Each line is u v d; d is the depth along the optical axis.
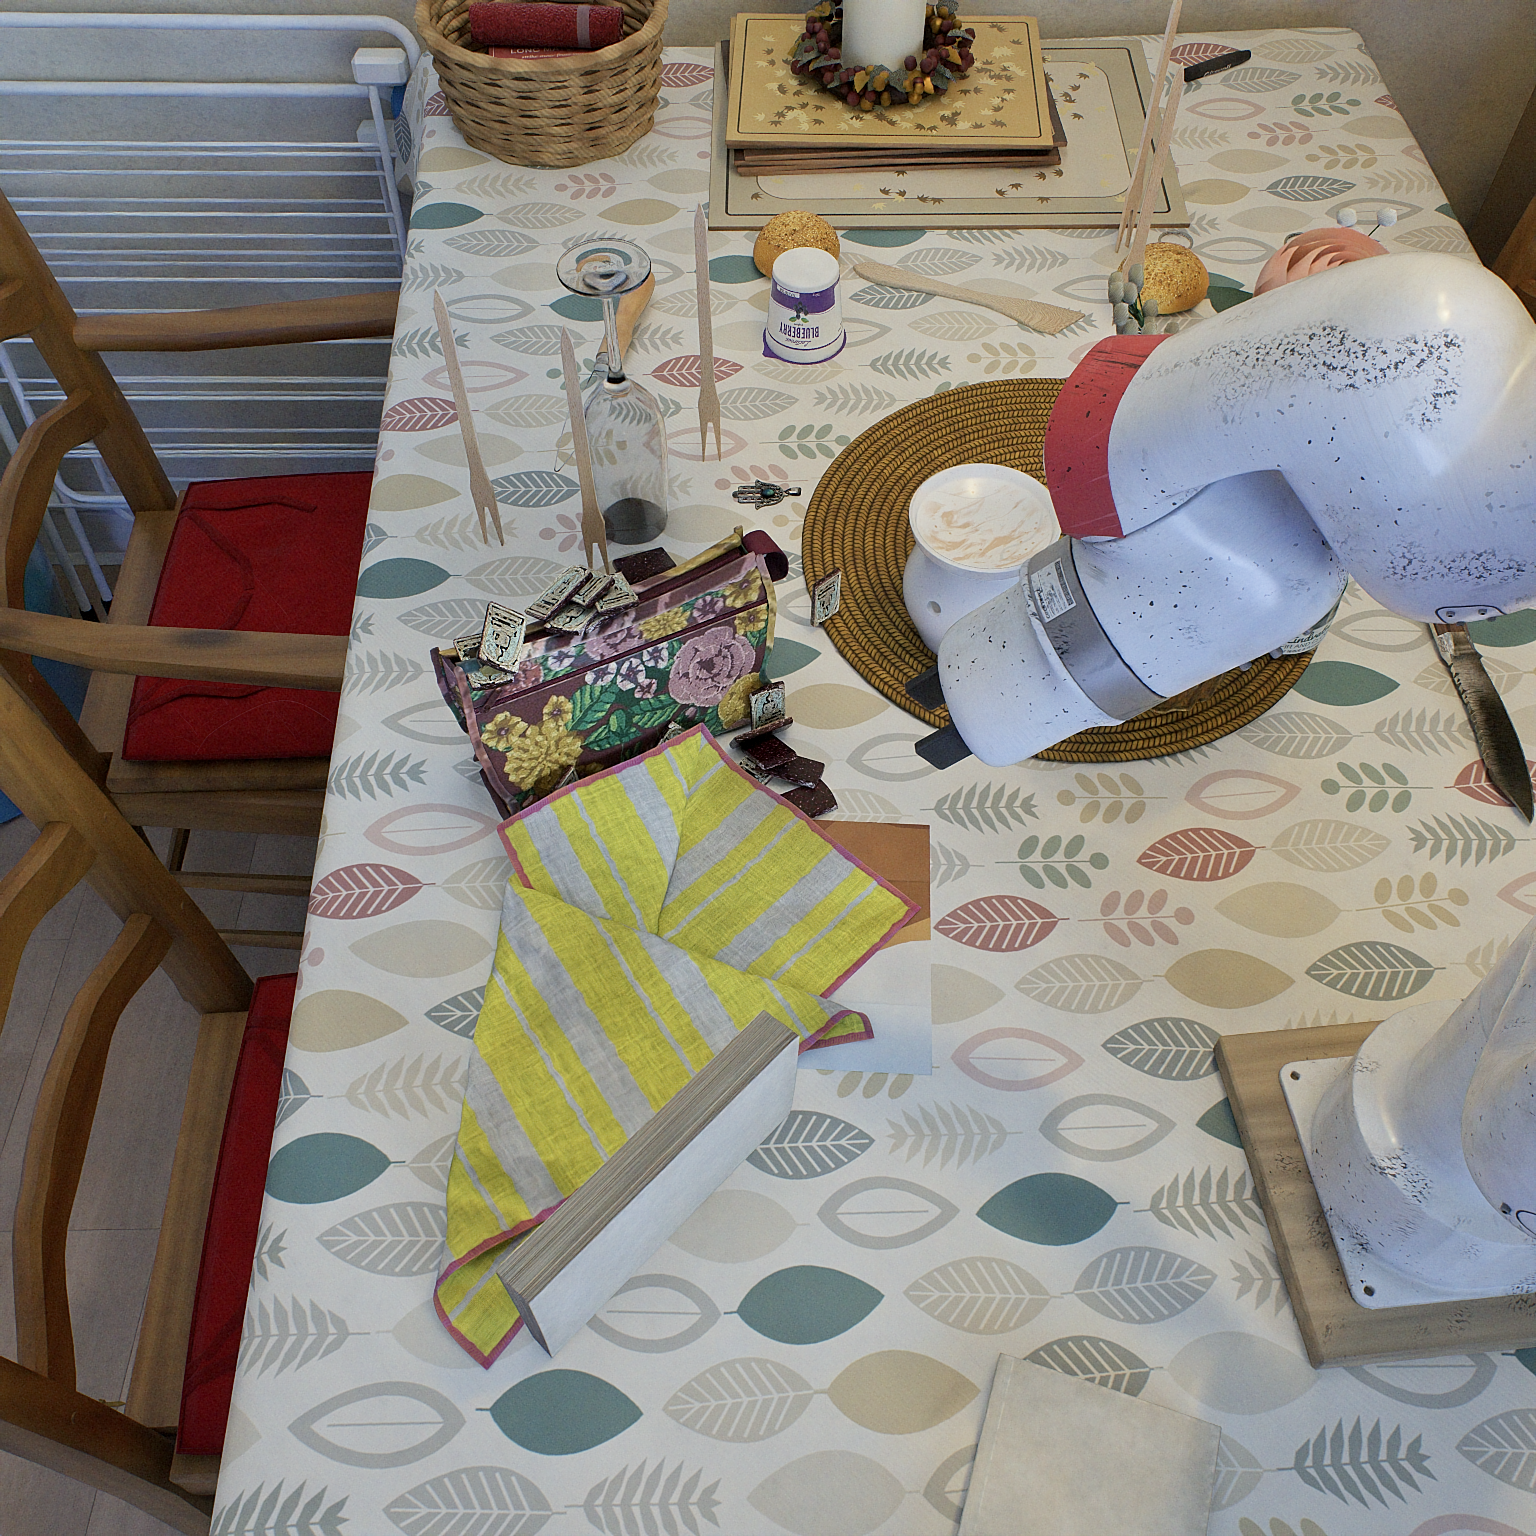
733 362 1.171
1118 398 0.509
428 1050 0.824
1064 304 1.212
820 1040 0.826
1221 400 0.467
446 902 0.880
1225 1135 0.796
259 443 1.948
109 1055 1.661
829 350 1.168
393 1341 0.733
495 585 1.030
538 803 0.878
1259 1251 0.760
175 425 1.923
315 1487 0.694
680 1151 0.681
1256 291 0.717
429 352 1.174
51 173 1.590
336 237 1.618
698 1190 0.745
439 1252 0.759
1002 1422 0.697
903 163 1.312
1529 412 0.424
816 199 1.290
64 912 1.769
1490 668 0.985
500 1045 0.816
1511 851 0.901
